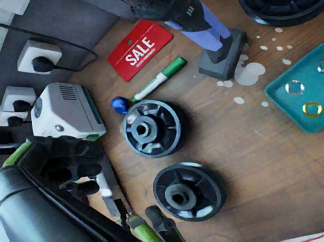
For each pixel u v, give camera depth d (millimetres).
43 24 338
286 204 234
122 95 412
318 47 194
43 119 377
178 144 317
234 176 281
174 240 165
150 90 354
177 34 332
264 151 257
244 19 261
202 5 158
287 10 201
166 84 348
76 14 355
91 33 429
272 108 250
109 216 456
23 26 317
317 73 208
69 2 319
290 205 230
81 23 386
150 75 369
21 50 368
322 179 209
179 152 336
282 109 227
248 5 225
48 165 108
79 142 112
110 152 438
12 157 66
